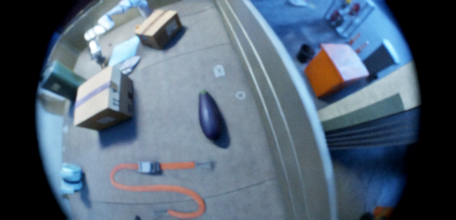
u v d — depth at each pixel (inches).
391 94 15.62
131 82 28.87
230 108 27.48
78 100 19.09
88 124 20.07
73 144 24.11
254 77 23.73
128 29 36.64
